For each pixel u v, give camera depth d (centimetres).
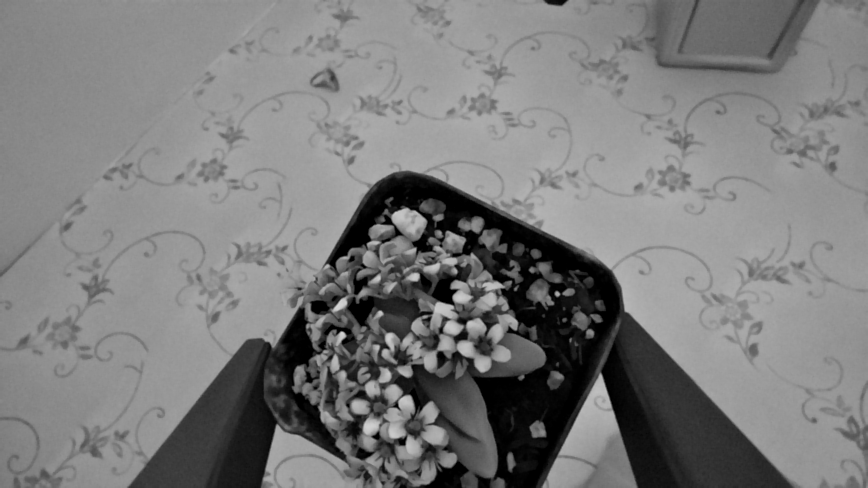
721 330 31.0
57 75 34.1
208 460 9.3
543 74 40.9
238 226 36.7
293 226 36.4
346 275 10.8
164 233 36.9
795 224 33.6
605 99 39.3
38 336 34.1
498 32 43.3
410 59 42.7
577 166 36.8
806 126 36.9
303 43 44.4
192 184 38.7
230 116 41.4
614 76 40.3
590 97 39.5
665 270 32.9
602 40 42.0
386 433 9.8
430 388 10.9
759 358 30.1
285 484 29.0
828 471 27.3
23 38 31.6
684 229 34.1
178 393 31.7
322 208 36.9
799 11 35.0
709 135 37.2
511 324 10.7
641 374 10.1
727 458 8.4
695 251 33.3
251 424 10.7
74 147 37.0
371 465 10.0
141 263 36.0
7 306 35.3
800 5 34.7
